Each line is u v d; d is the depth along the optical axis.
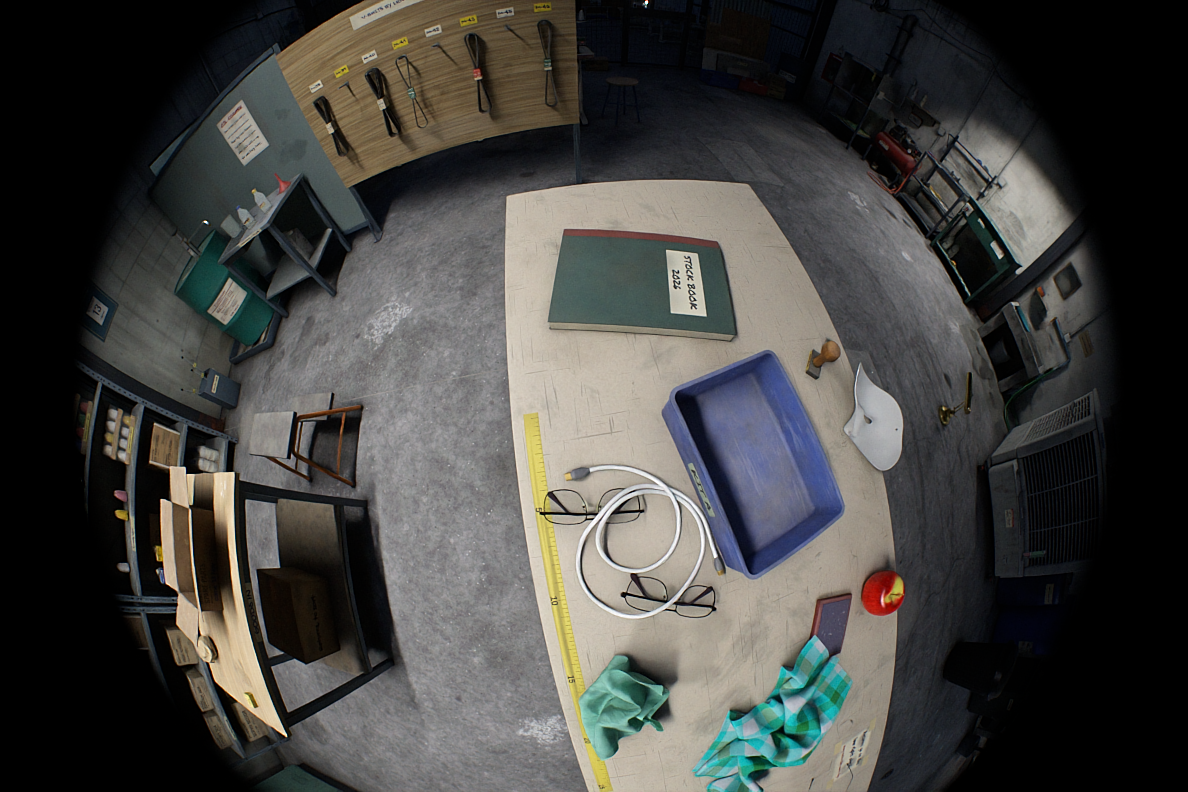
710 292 0.493
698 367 0.470
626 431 0.437
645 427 0.439
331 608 0.823
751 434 0.430
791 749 0.196
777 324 0.500
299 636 0.581
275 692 0.284
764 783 0.201
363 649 0.800
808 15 1.883
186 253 0.802
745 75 3.168
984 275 1.568
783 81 2.875
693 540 0.385
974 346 1.586
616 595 0.360
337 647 0.748
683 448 0.395
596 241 0.530
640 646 0.333
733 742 0.249
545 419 0.442
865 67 1.702
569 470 0.418
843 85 2.179
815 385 0.461
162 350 0.691
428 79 0.956
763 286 0.529
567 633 0.340
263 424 0.863
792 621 0.332
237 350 1.517
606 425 0.440
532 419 0.442
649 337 0.487
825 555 0.365
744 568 0.303
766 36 2.463
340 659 0.740
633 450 0.428
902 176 2.138
